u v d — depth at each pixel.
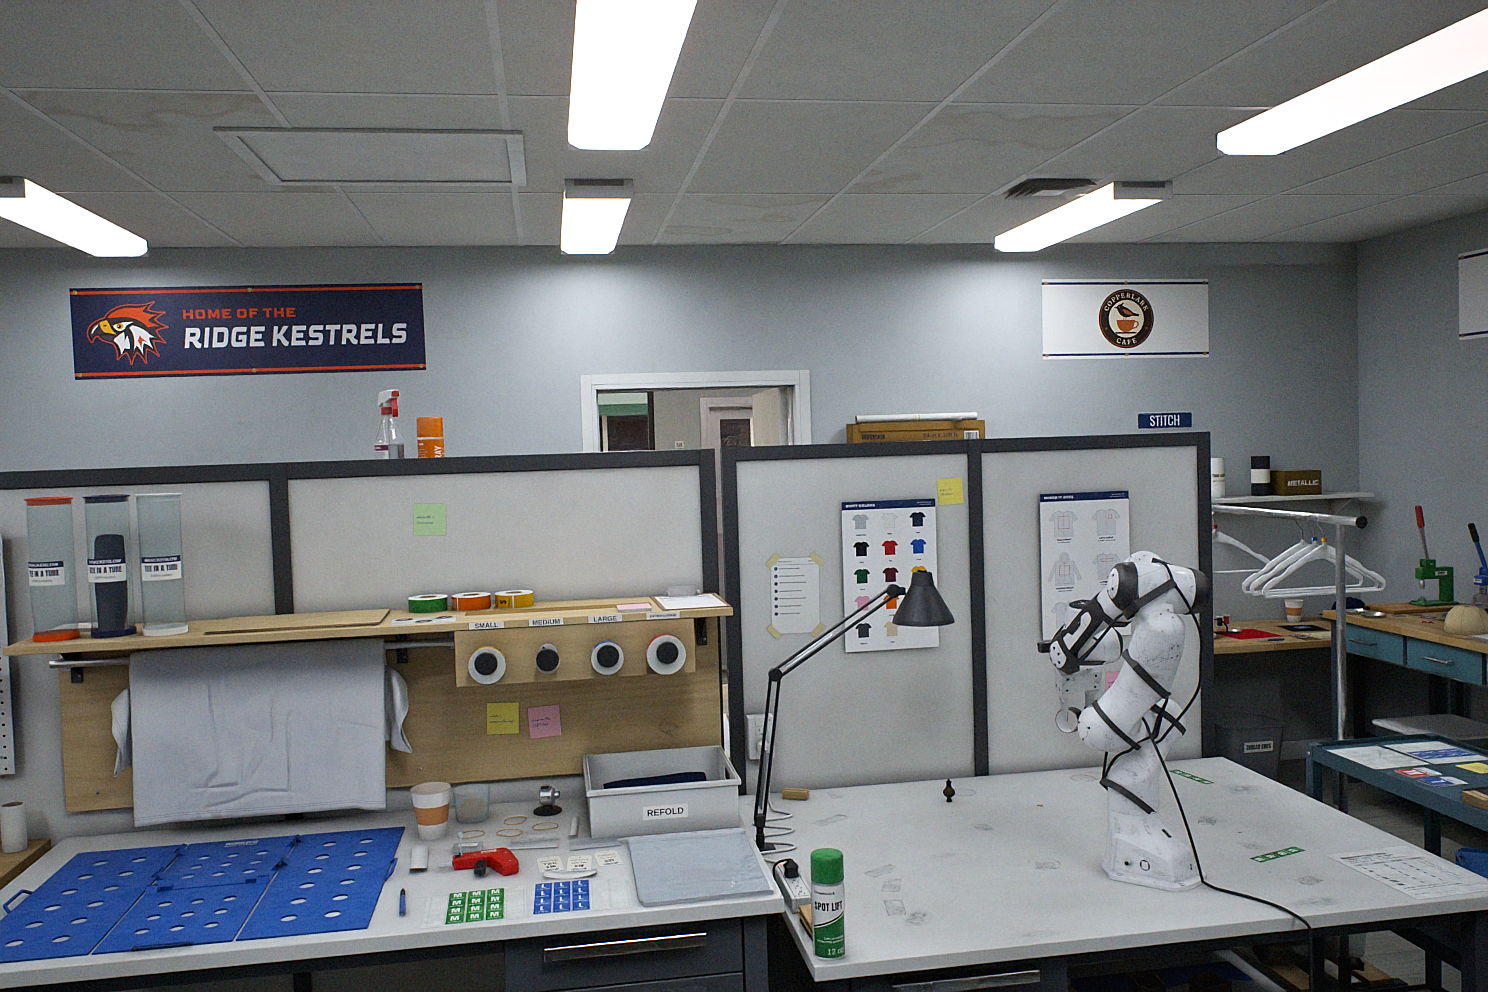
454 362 5.458
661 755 2.921
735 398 9.100
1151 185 4.482
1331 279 6.165
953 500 3.449
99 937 2.146
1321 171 4.402
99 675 2.729
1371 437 6.129
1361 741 3.263
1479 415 5.414
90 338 5.199
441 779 2.864
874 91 3.199
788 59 2.906
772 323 5.693
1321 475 6.196
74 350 5.191
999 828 3.012
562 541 2.914
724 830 2.604
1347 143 3.971
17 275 5.145
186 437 5.281
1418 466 5.806
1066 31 2.765
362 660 2.740
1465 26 2.755
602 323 5.562
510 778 2.914
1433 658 4.742
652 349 5.604
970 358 5.861
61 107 3.111
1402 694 5.976
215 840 2.680
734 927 2.260
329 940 2.111
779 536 3.370
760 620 3.369
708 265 5.633
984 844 2.899
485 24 2.600
